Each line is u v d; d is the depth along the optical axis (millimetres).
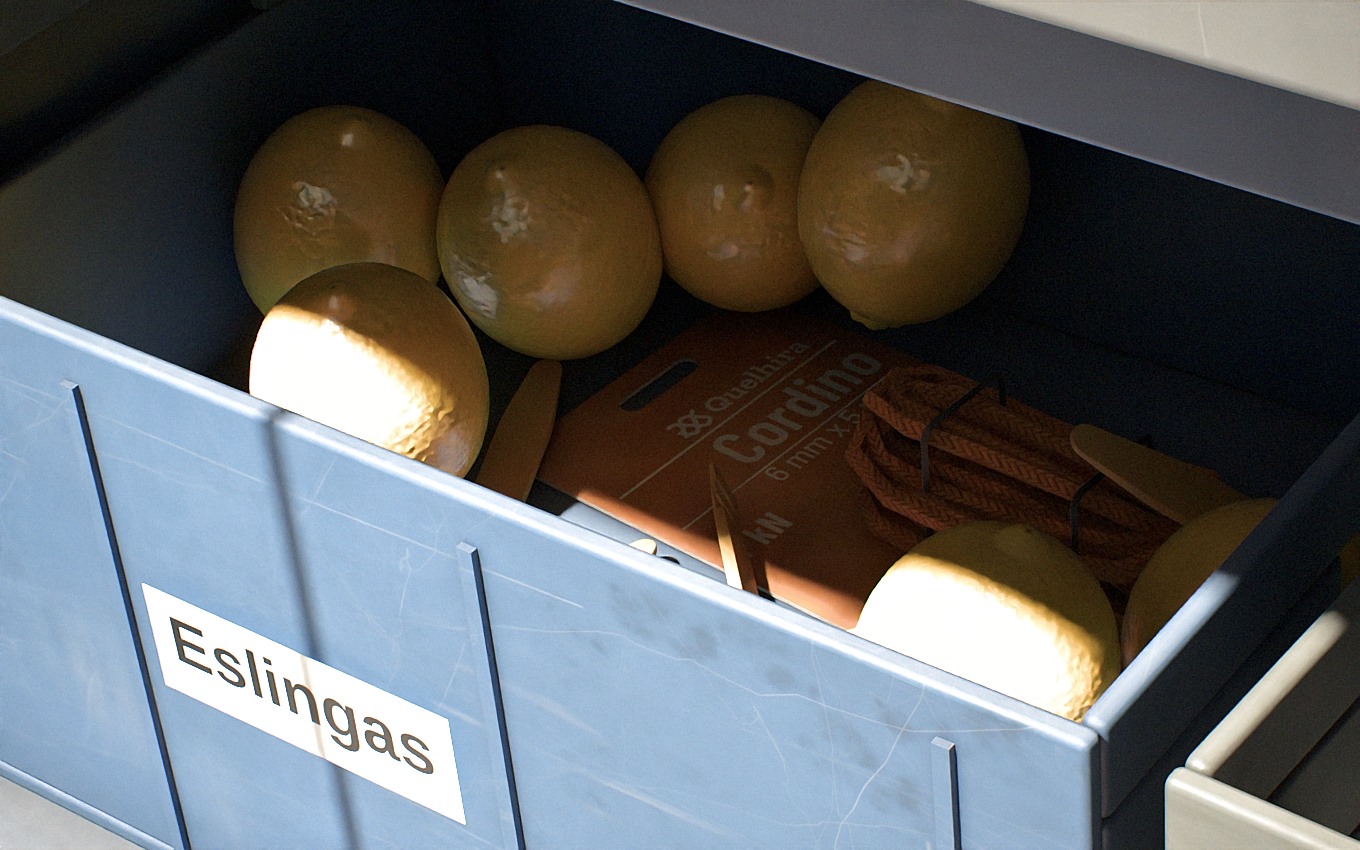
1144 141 441
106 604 765
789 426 923
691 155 923
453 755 702
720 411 932
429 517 666
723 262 923
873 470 864
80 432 727
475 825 717
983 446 843
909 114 869
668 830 673
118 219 921
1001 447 843
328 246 918
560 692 670
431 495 661
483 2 1027
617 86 1009
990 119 874
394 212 920
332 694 719
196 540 725
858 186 871
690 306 979
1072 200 920
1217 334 913
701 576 628
